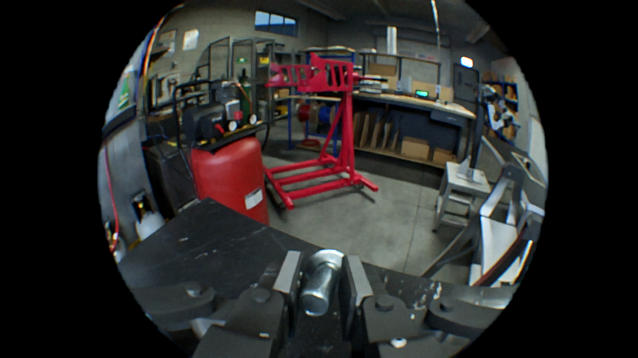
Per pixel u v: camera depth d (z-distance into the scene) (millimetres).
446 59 5086
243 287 183
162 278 163
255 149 885
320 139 3685
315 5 3681
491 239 505
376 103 3194
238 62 3118
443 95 4011
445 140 2886
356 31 6075
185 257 203
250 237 252
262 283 64
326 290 66
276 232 264
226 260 212
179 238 230
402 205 1936
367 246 1468
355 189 2195
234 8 2989
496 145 1483
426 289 179
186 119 740
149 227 698
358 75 1954
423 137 3049
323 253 103
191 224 260
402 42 5558
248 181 877
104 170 472
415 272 1216
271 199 1990
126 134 619
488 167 2899
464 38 4312
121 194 635
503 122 988
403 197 2063
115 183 584
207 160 756
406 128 3128
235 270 201
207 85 3332
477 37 2894
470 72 4944
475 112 5400
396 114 3115
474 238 1433
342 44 6519
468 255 1272
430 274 852
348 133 2031
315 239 1532
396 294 179
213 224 267
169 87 2459
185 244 223
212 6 2460
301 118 3176
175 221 260
